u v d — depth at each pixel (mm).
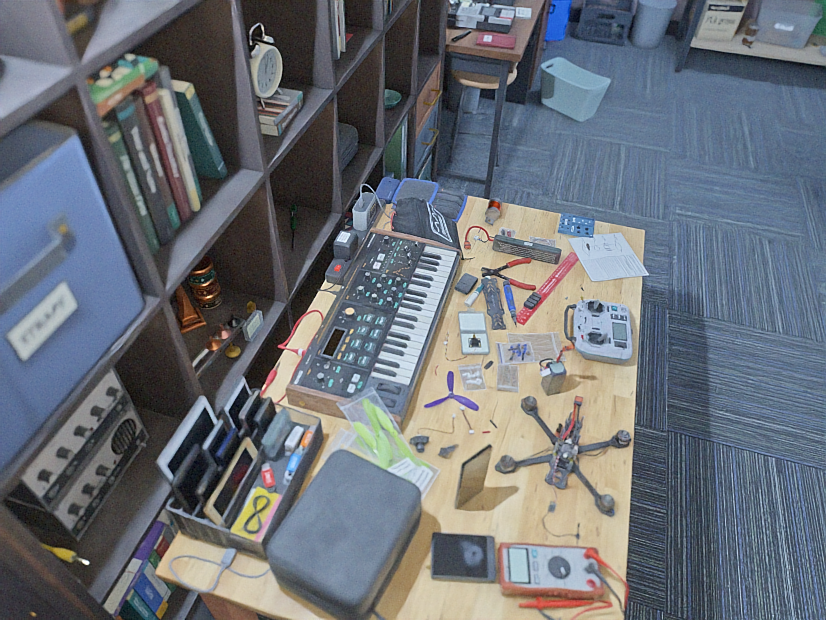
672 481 1951
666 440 2055
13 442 720
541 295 1472
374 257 1468
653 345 2347
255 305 1396
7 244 646
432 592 993
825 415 2143
